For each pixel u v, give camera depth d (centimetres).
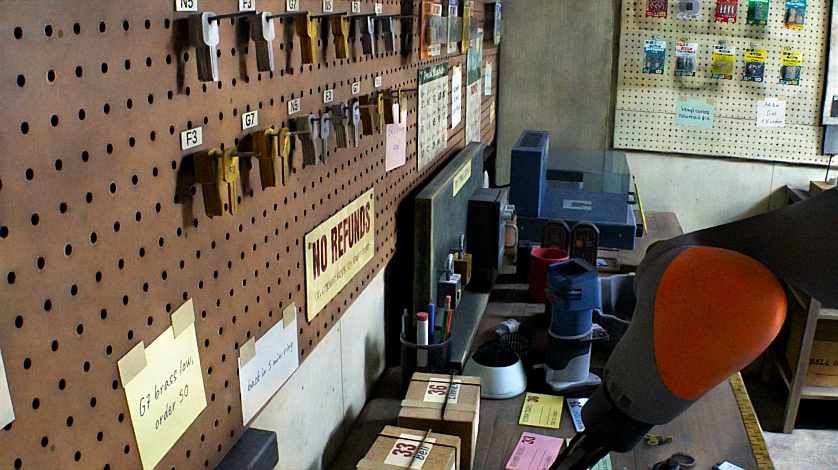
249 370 66.6
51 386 39.0
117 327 45.6
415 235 119.3
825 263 67.4
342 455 99.5
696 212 303.2
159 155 49.2
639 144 298.4
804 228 69.2
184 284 54.1
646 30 284.4
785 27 267.5
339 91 85.7
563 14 224.4
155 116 48.2
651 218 224.2
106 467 45.0
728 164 294.6
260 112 65.0
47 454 38.6
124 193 45.4
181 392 54.3
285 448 82.1
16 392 36.0
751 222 75.1
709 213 302.1
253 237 65.8
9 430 35.4
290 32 69.8
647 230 211.1
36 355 37.7
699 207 302.3
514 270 175.5
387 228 112.7
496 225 154.7
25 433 36.7
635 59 288.7
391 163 111.8
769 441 264.9
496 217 154.1
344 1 84.4
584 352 117.4
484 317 147.8
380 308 120.0
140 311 48.3
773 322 66.4
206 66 50.9
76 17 38.6
